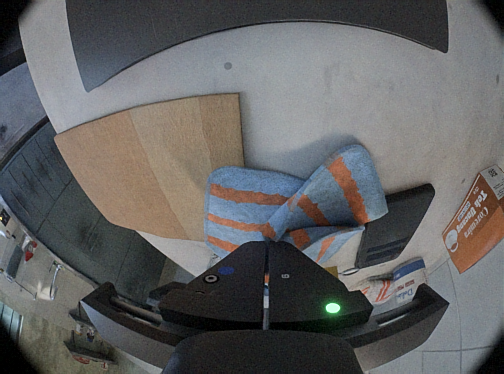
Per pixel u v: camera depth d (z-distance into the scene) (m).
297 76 0.075
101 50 0.050
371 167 0.103
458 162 0.088
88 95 0.078
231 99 0.083
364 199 0.115
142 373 0.655
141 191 0.135
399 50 0.053
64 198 0.681
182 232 0.177
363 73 0.068
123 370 0.632
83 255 0.741
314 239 0.121
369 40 0.055
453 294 0.168
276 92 0.082
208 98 0.082
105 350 0.743
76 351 0.390
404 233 0.148
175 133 0.097
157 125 0.094
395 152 0.096
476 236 0.086
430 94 0.063
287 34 0.061
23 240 0.327
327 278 0.074
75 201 0.770
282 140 0.101
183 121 0.092
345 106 0.083
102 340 0.719
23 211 0.344
